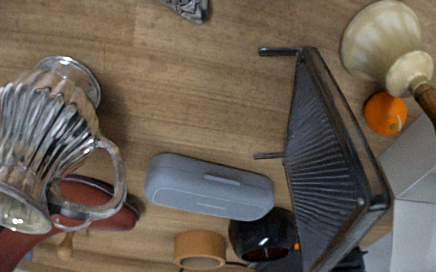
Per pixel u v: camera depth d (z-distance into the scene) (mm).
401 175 288
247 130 290
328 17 196
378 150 322
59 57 210
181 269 584
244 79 242
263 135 296
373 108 237
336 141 152
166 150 311
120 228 357
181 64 229
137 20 197
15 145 150
